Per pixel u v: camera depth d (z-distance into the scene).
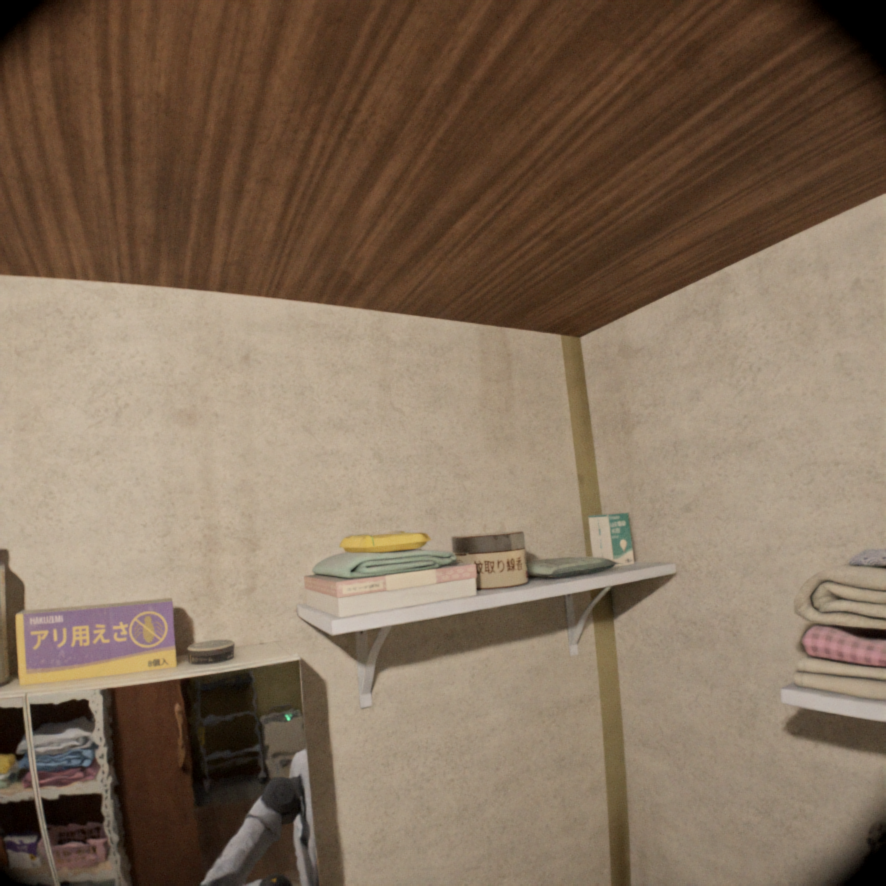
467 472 1.151
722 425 1.023
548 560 1.088
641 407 1.205
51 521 0.780
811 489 0.866
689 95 0.547
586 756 1.182
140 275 0.861
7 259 0.747
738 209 0.790
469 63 0.498
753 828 0.922
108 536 0.816
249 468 0.938
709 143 0.631
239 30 0.432
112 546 0.817
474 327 1.222
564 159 0.661
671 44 0.475
